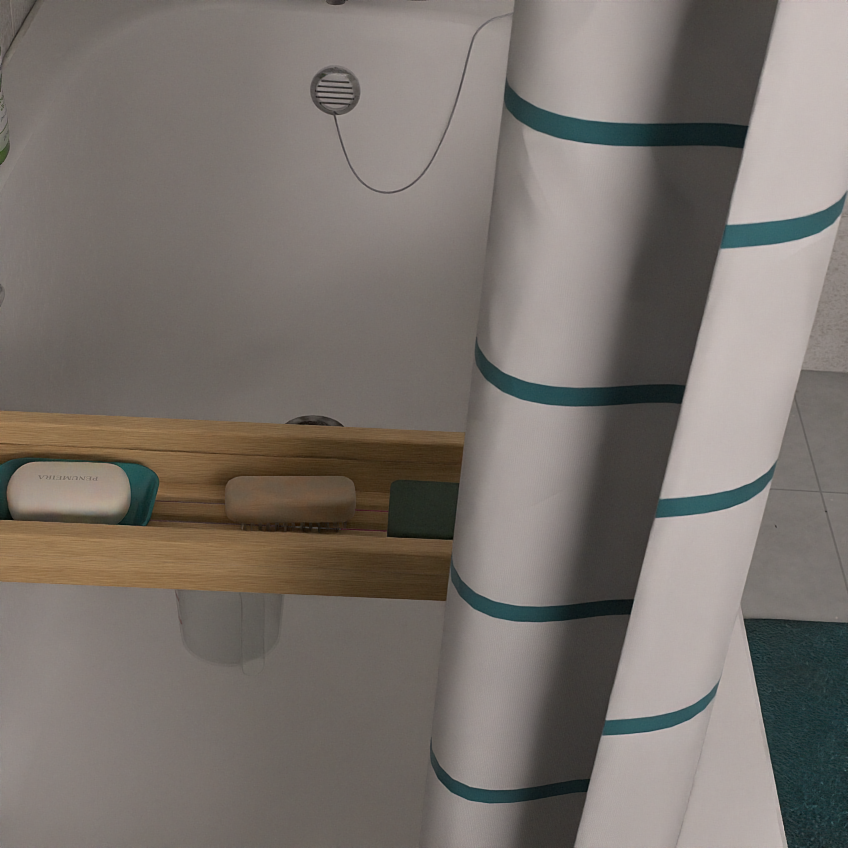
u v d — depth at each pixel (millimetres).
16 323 1686
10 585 1640
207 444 1287
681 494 658
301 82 2082
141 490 1278
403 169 2126
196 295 2149
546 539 763
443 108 2087
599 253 683
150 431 1281
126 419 1289
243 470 1301
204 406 2063
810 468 2272
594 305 696
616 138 655
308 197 2141
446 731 848
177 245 2125
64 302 1863
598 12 628
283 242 2158
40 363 1774
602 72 640
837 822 1748
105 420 1287
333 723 1637
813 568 2098
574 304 696
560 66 644
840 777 1799
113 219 2012
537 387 719
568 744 845
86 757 1582
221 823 1527
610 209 672
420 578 1206
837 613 2030
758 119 565
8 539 1172
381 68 2072
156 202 2088
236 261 2158
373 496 1304
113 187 2002
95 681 1665
